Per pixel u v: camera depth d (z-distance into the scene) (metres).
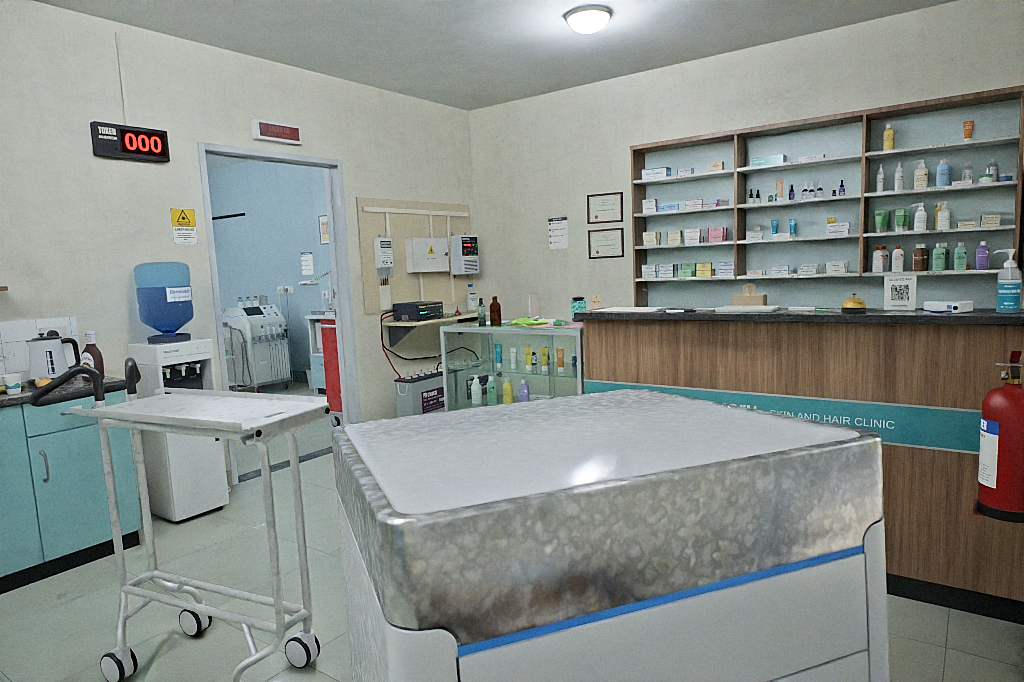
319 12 3.482
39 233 3.235
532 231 5.630
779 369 2.597
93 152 3.409
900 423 2.368
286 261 7.713
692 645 0.836
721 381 2.741
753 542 0.863
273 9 3.414
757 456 0.879
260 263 8.024
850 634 0.928
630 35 4.066
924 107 3.734
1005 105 3.654
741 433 1.021
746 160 4.503
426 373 5.215
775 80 4.348
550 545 0.762
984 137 3.726
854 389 2.447
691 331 2.790
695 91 4.666
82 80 3.364
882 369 2.384
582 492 0.775
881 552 0.946
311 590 2.715
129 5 3.283
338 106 4.692
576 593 0.776
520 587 0.750
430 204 5.484
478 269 5.849
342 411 5.383
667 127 4.819
